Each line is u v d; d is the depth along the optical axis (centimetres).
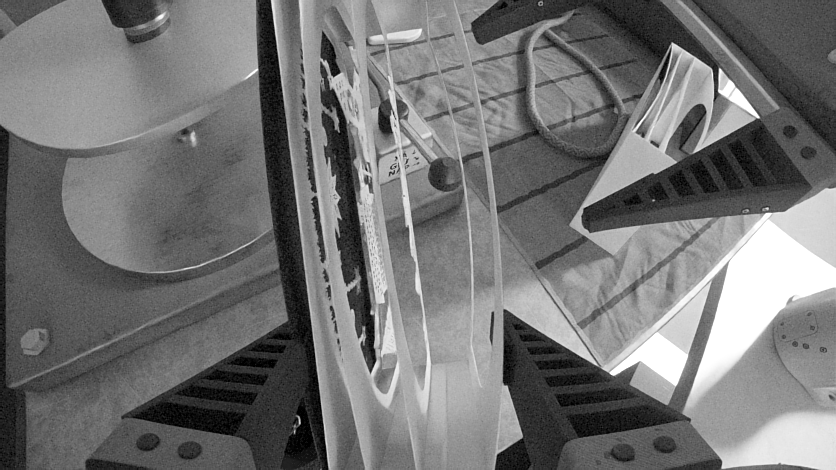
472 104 44.0
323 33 19.1
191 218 28.9
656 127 43.4
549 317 32.8
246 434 6.9
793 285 60.2
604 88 48.7
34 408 24.2
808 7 10.8
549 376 9.4
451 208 36.7
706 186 12.0
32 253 27.2
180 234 28.2
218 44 22.7
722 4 12.1
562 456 6.9
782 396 49.4
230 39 23.0
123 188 29.6
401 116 30.2
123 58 21.8
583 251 36.1
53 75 20.7
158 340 28.4
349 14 19.2
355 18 11.0
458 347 30.9
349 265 19.3
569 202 38.7
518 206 37.8
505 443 27.6
